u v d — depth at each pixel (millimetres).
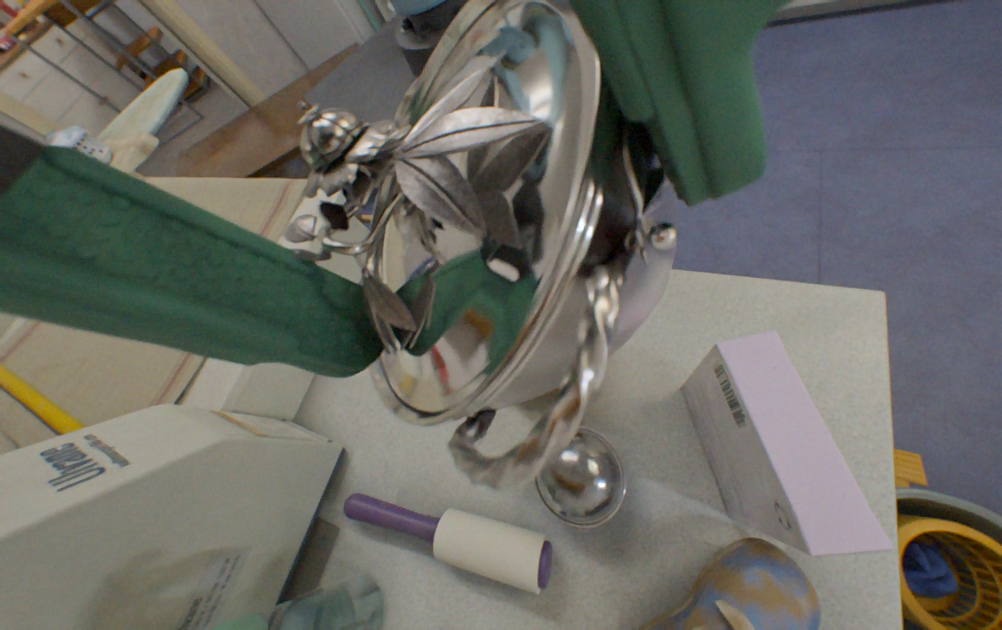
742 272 1135
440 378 83
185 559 286
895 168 1112
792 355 327
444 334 79
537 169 63
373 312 91
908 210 1053
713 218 1241
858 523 164
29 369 555
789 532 182
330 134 84
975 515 603
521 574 290
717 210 1248
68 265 56
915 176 1084
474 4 95
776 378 198
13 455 259
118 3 3220
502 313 67
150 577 266
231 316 72
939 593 621
